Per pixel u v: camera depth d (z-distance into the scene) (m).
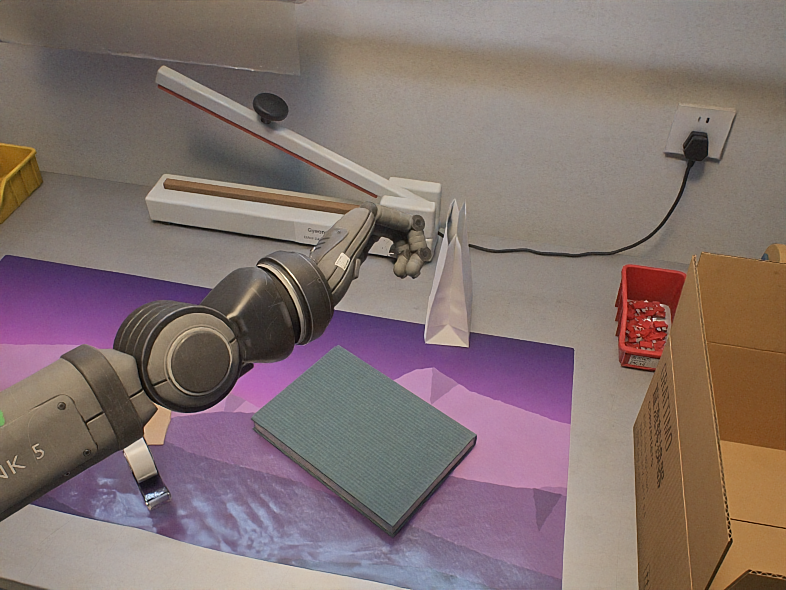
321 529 0.953
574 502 0.983
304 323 0.483
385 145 1.344
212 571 0.912
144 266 1.319
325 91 1.296
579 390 1.120
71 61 1.372
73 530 0.950
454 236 1.067
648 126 1.206
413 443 1.013
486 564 0.919
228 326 0.451
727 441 1.045
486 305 1.251
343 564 0.919
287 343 0.476
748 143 1.187
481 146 1.301
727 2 1.051
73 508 0.972
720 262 0.857
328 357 1.124
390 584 0.900
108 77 1.378
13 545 0.934
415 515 0.968
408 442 1.014
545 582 0.903
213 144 1.430
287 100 1.326
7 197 1.404
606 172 1.280
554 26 1.130
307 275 0.481
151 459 0.961
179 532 0.948
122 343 0.445
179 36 1.286
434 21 1.167
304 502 0.980
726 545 0.597
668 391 0.893
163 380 0.421
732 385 0.969
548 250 1.355
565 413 1.088
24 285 1.280
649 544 0.874
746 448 1.036
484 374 1.141
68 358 0.412
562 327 1.215
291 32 1.234
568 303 1.256
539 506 0.978
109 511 0.969
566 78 1.182
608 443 1.051
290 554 0.928
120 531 0.950
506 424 1.073
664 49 1.116
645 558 0.883
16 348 1.175
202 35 1.275
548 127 1.247
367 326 1.214
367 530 0.952
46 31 1.339
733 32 1.076
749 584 0.597
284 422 1.037
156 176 1.519
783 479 1.000
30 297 1.259
